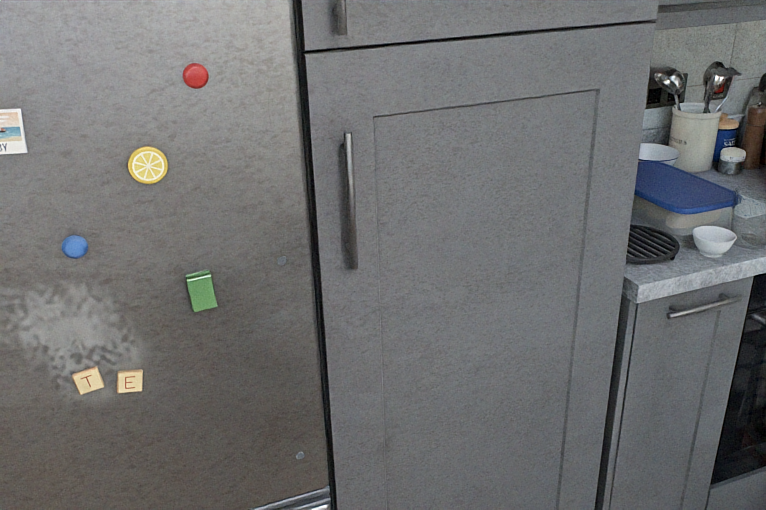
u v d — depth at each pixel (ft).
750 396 5.548
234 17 2.809
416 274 4.029
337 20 3.304
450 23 3.506
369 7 3.334
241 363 3.419
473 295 4.231
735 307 5.081
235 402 3.491
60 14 2.593
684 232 5.291
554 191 4.150
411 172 3.770
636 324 4.787
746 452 5.820
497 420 4.699
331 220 3.685
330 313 3.897
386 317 4.068
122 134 2.828
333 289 3.846
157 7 2.698
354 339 4.019
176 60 2.794
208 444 3.529
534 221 4.182
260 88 2.951
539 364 4.640
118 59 2.719
